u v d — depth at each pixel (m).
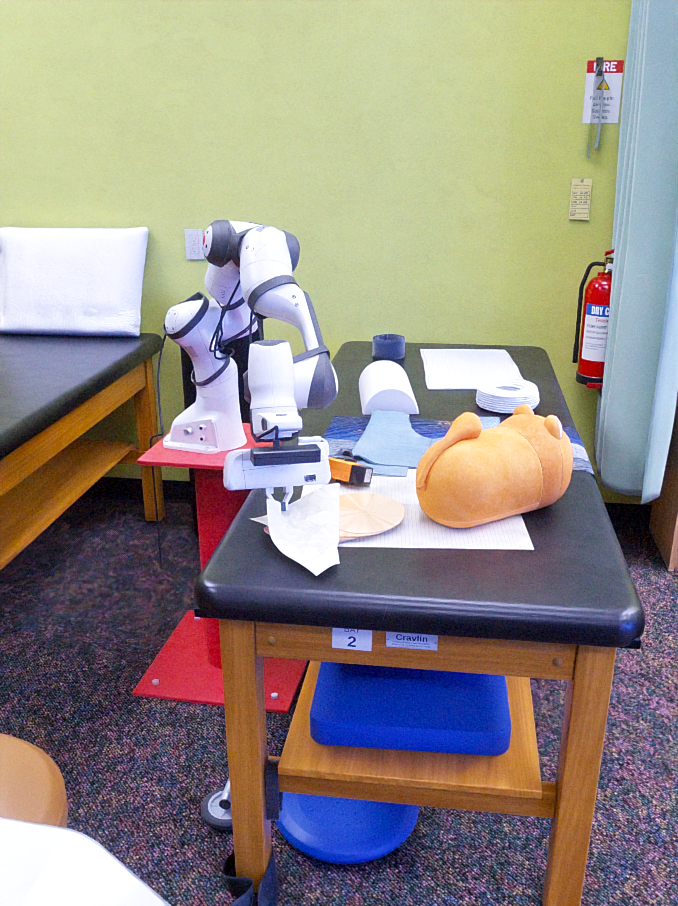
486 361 2.791
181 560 3.100
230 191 3.119
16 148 3.173
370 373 2.434
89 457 3.184
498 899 1.698
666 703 2.295
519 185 2.970
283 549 1.484
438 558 1.484
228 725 1.567
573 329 3.119
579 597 1.357
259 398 1.539
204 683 2.372
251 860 1.679
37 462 2.388
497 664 1.448
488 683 1.747
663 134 2.440
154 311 3.324
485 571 1.438
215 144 3.067
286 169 3.063
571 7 2.751
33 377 2.642
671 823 1.886
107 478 3.613
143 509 3.532
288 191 3.090
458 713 1.656
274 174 3.075
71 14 2.977
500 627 1.333
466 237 3.058
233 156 3.073
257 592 1.390
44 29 3.008
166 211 3.178
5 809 1.183
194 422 2.191
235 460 1.525
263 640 1.498
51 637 2.616
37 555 3.139
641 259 2.576
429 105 2.919
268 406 1.529
